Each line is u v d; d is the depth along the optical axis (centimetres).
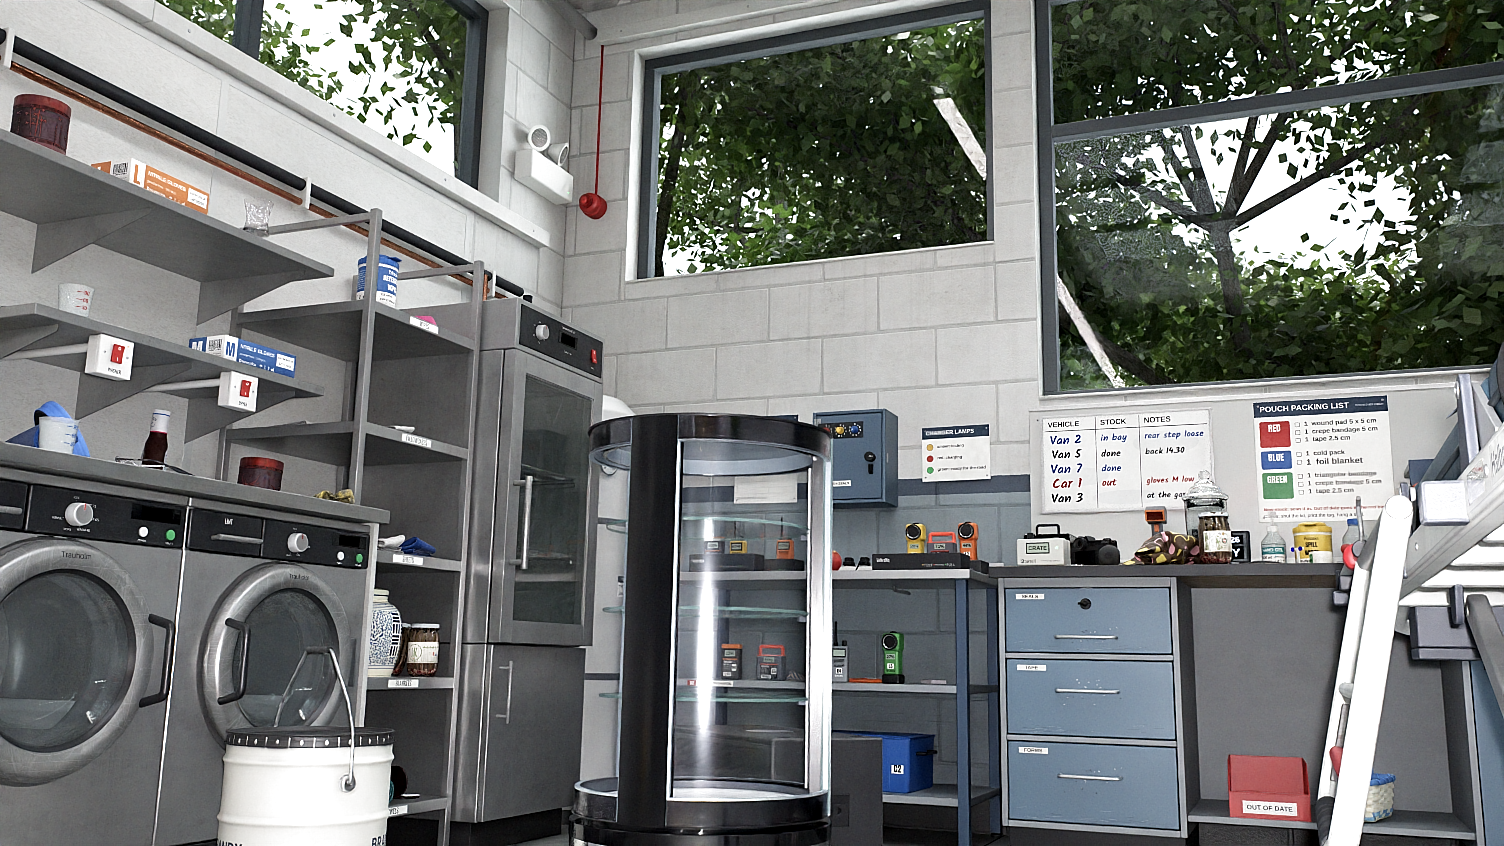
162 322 347.1
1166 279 1055.2
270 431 355.2
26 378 308.8
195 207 311.2
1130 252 1094.5
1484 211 859.2
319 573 313.4
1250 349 1016.6
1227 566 362.3
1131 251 1078.9
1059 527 411.4
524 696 391.1
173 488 269.0
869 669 462.8
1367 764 98.4
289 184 389.0
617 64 553.6
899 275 485.7
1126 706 370.3
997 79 484.5
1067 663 378.8
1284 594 411.3
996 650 439.9
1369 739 98.5
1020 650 384.7
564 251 547.9
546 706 402.2
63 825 245.7
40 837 241.1
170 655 257.7
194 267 345.8
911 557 417.9
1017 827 380.7
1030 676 382.2
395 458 388.4
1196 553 375.8
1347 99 446.7
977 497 458.8
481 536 385.1
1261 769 389.3
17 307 269.3
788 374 496.1
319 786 244.9
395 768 363.9
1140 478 433.7
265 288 349.9
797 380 494.2
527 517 383.0
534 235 515.9
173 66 355.5
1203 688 415.5
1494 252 776.5
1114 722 370.8
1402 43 830.2
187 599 275.7
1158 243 1024.3
